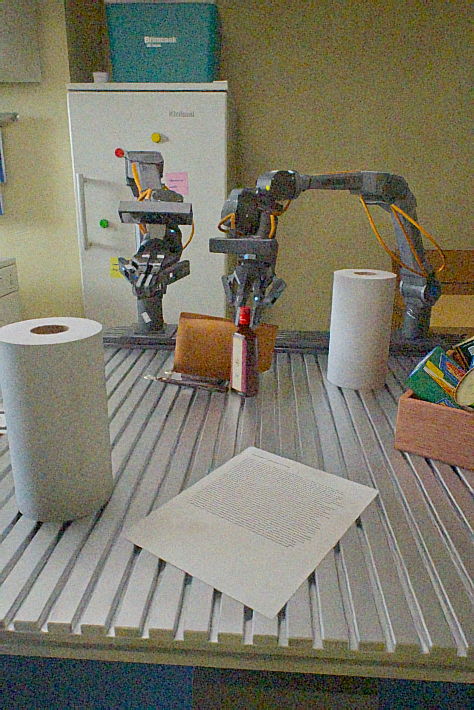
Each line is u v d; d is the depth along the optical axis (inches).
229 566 22.79
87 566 22.73
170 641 19.70
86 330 25.15
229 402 39.91
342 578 22.87
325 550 23.86
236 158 91.95
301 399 40.63
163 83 69.24
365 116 90.80
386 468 31.80
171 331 53.46
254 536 24.75
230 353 41.91
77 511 25.85
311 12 86.53
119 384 44.08
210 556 23.39
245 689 29.39
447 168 92.60
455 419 30.47
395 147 92.03
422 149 91.89
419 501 27.69
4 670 39.72
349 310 41.12
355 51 87.89
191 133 70.72
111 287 77.76
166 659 20.49
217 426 35.97
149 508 26.91
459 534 25.10
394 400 41.24
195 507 26.91
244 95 90.84
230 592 21.35
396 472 30.46
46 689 38.27
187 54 72.70
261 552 23.68
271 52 88.62
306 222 96.71
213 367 42.39
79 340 23.74
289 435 34.79
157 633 19.62
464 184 93.25
